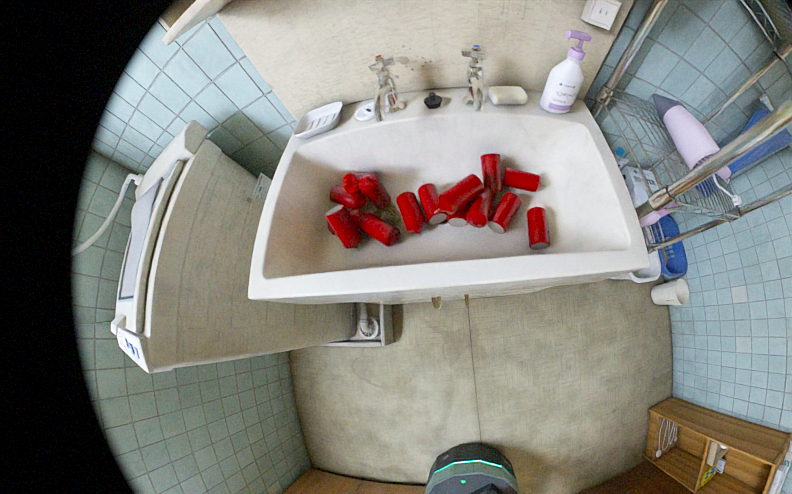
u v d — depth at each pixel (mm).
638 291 1163
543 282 325
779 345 324
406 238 420
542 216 396
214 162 196
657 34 155
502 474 685
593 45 222
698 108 290
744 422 392
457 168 444
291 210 305
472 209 372
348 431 869
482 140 386
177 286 137
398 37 206
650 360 1068
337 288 243
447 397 969
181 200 133
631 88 312
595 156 336
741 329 567
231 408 419
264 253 244
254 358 654
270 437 572
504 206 397
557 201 451
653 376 1045
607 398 1006
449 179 455
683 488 501
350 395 923
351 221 351
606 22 158
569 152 393
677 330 1062
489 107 330
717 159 141
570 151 390
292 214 308
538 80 327
